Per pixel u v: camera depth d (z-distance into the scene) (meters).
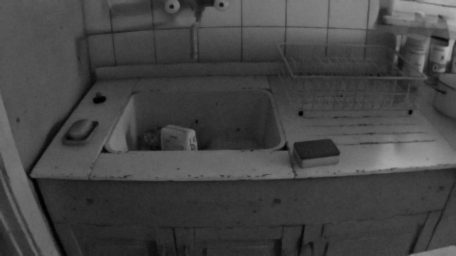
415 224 0.916
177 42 1.261
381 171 0.796
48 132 0.947
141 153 0.873
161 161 0.843
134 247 0.934
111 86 1.250
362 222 0.899
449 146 0.866
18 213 0.751
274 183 0.829
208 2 1.125
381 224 0.907
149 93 1.201
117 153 0.873
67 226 0.897
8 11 0.705
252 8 1.207
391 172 0.799
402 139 0.907
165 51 1.275
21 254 0.800
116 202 0.853
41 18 0.880
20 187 0.752
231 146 1.205
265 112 1.196
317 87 1.211
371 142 0.893
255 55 1.288
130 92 1.201
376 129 0.957
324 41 1.263
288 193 0.844
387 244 0.953
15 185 0.729
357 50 1.278
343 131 0.951
